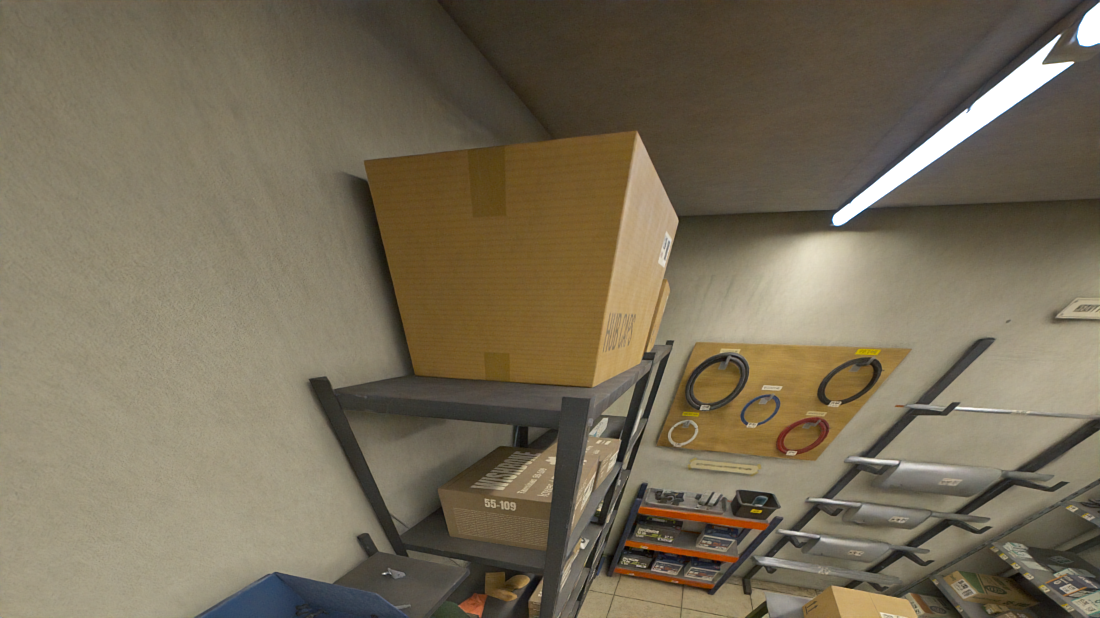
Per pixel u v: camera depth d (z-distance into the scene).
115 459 0.352
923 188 1.121
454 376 0.631
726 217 1.441
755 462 2.247
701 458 2.326
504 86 0.649
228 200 0.361
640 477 2.578
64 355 0.301
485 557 0.753
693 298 1.677
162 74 0.296
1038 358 1.523
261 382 0.449
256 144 0.365
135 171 0.301
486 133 0.649
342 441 0.576
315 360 0.504
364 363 0.582
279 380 0.468
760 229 1.442
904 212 1.310
